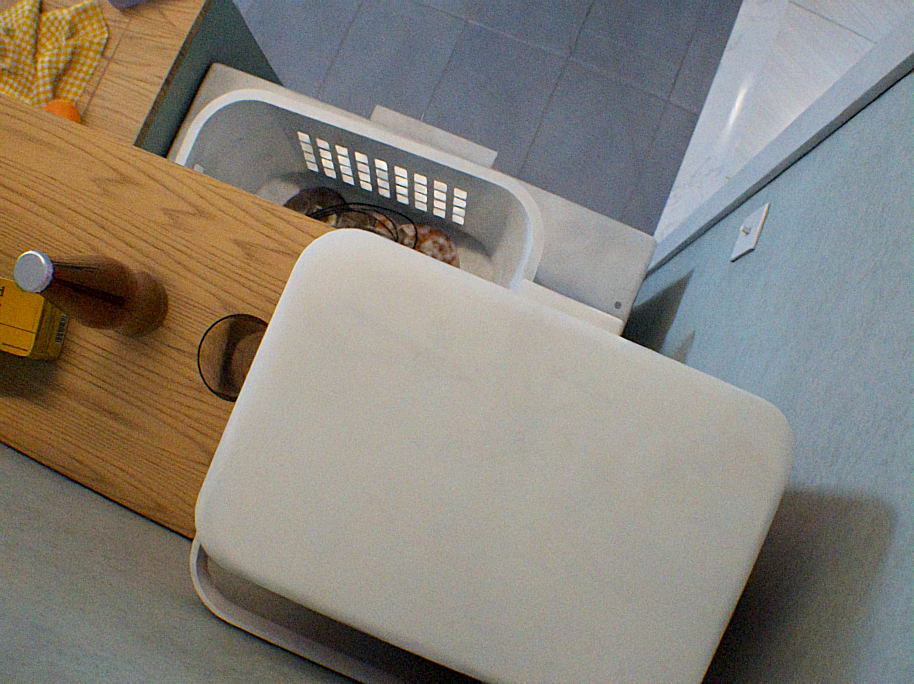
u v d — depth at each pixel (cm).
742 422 53.4
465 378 53.7
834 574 58.1
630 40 254.3
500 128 252.5
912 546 49.2
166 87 154.3
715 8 255.0
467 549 52.9
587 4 255.1
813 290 89.2
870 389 65.2
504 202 142.1
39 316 75.8
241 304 82.1
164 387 81.6
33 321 75.7
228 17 167.0
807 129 111.2
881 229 75.7
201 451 81.2
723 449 53.3
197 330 82.0
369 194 163.1
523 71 253.8
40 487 74.2
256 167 158.9
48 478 78.2
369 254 54.2
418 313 53.9
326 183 164.7
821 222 95.4
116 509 79.3
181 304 82.2
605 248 164.1
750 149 251.9
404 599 52.7
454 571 52.9
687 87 253.2
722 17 254.8
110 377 81.7
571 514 53.1
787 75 253.5
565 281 163.7
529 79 253.6
